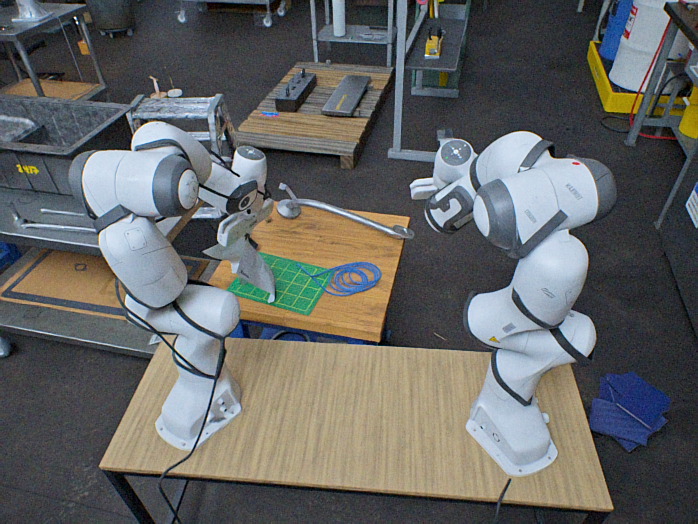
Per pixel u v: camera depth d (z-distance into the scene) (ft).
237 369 4.534
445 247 9.011
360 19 20.133
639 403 6.165
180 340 3.775
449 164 3.721
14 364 7.219
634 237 9.101
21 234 5.168
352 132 11.560
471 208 3.275
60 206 5.548
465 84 14.751
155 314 3.364
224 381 4.041
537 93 14.125
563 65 15.724
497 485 3.680
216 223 9.736
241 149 4.099
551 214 2.490
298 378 4.444
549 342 3.193
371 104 12.725
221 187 3.967
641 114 11.224
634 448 6.028
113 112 5.974
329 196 10.368
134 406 4.265
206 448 3.956
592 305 7.837
